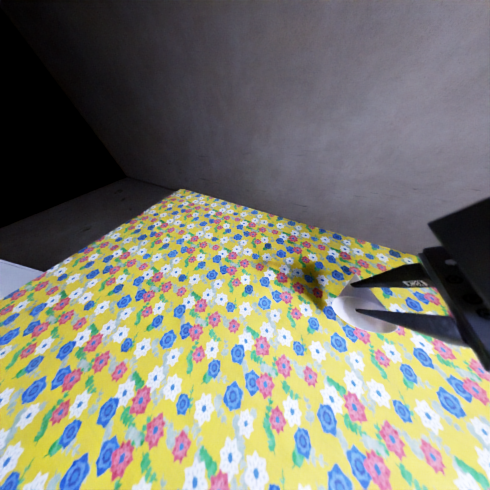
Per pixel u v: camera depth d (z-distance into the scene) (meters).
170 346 0.218
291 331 0.228
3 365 0.206
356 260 0.322
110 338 0.227
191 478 0.142
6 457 0.153
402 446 0.152
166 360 0.206
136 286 0.289
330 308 0.251
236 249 0.353
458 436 0.155
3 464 0.150
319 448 0.152
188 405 0.175
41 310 0.260
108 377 0.195
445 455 0.147
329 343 0.216
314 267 0.311
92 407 0.176
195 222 0.434
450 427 0.160
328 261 0.322
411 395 0.177
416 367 0.195
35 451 0.155
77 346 0.220
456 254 0.077
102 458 0.151
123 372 0.198
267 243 0.365
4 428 0.166
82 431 0.163
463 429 0.159
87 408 0.176
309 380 0.188
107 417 0.170
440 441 0.153
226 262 0.326
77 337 0.229
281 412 0.170
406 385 0.183
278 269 0.310
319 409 0.171
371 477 0.140
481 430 0.158
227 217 0.448
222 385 0.187
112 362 0.206
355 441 0.155
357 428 0.161
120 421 0.168
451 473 0.140
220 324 0.237
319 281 0.288
